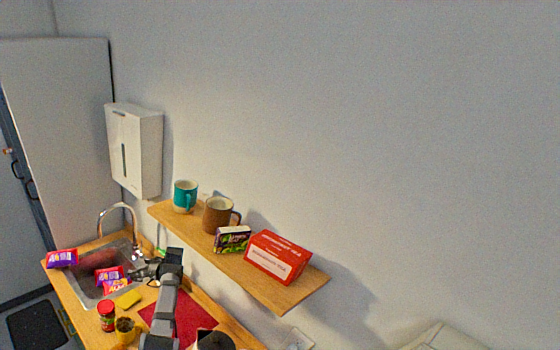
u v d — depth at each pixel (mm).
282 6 505
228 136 728
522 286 390
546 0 295
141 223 1434
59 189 1245
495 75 340
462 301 453
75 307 1150
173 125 902
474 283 432
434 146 410
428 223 451
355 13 426
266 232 647
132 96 1038
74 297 1194
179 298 1177
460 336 461
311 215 618
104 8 969
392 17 394
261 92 604
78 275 1445
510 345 425
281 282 615
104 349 996
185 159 919
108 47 1045
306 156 576
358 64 446
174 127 902
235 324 1010
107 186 1385
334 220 579
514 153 351
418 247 475
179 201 823
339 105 491
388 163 464
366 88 450
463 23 345
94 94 1089
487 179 379
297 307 759
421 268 483
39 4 1284
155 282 1256
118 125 1008
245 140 688
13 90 933
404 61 401
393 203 480
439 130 399
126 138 995
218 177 820
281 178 645
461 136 383
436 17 361
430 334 465
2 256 1953
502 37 326
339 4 437
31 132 1041
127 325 1042
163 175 1072
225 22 610
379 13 404
